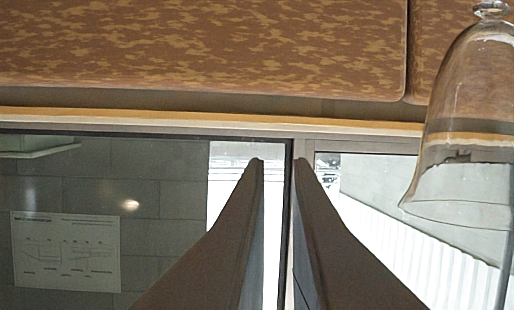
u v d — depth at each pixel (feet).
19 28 2.437
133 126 2.852
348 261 0.189
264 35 2.654
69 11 2.475
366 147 3.283
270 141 3.142
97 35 2.512
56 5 2.460
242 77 2.655
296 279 0.262
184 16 2.577
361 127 2.893
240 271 0.188
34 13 2.443
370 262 0.187
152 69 2.575
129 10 2.528
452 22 2.827
